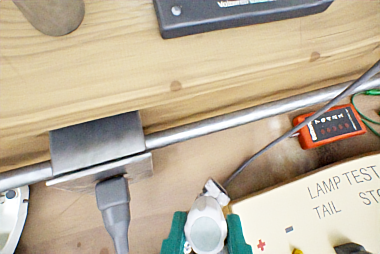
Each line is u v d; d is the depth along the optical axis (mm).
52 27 131
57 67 133
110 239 273
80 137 166
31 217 269
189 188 305
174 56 146
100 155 164
